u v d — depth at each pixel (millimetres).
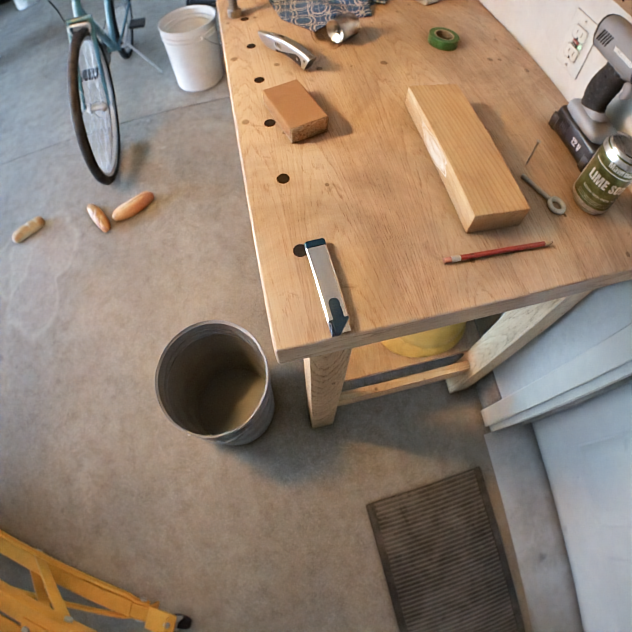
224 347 1207
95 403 1331
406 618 1044
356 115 598
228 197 1664
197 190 1685
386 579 1092
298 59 634
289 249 502
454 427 1283
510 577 1071
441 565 1104
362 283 482
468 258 488
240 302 1473
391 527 1157
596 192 481
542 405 947
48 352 1407
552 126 592
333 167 554
